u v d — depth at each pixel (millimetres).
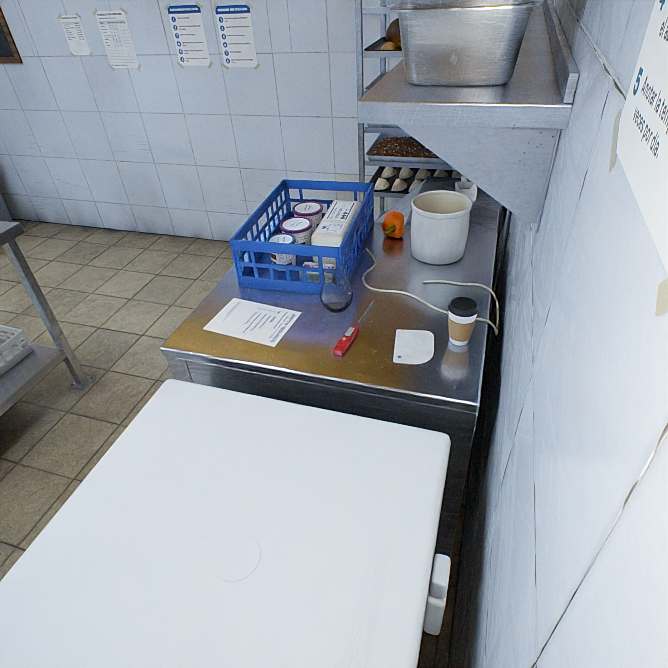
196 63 2834
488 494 951
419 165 2199
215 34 2703
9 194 3967
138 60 2933
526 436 574
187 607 723
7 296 3137
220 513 843
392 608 705
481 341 1128
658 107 267
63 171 3643
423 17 661
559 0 1037
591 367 328
